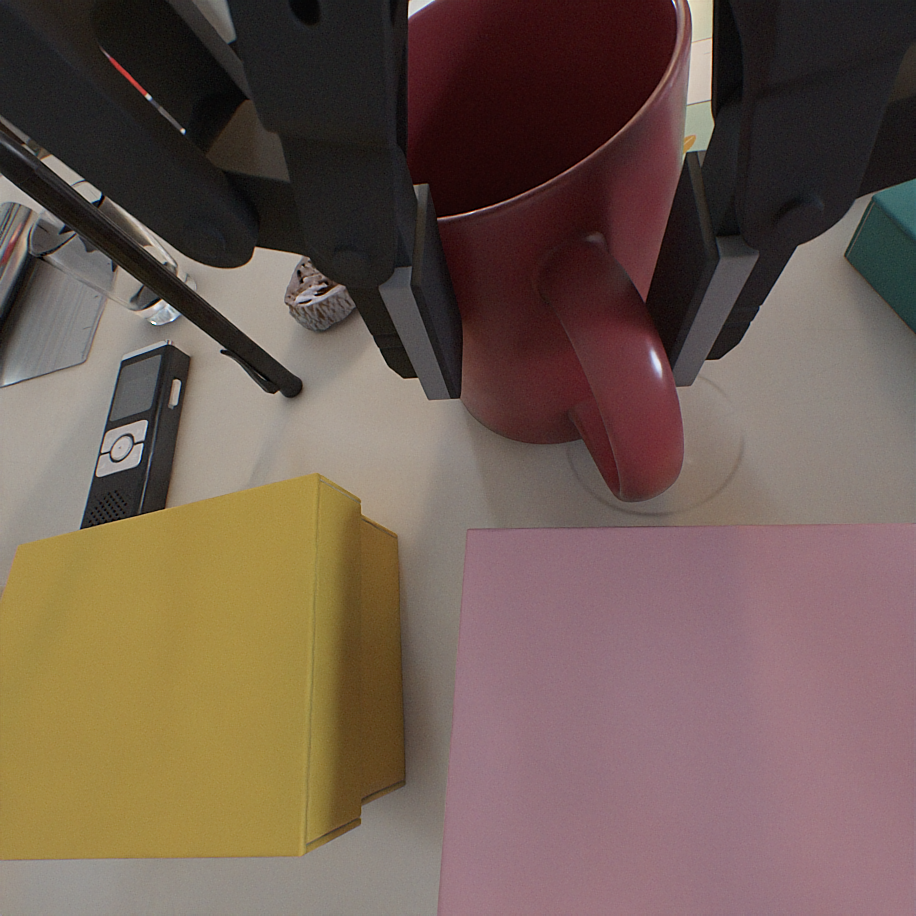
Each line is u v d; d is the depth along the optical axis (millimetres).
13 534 250
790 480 143
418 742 149
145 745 116
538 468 170
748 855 75
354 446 200
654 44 104
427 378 97
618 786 84
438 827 139
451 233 89
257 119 65
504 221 86
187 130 64
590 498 160
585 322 86
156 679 122
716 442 154
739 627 87
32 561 154
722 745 81
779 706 81
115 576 140
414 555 173
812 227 59
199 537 135
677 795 81
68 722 126
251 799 103
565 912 80
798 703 80
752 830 76
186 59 62
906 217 137
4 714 134
